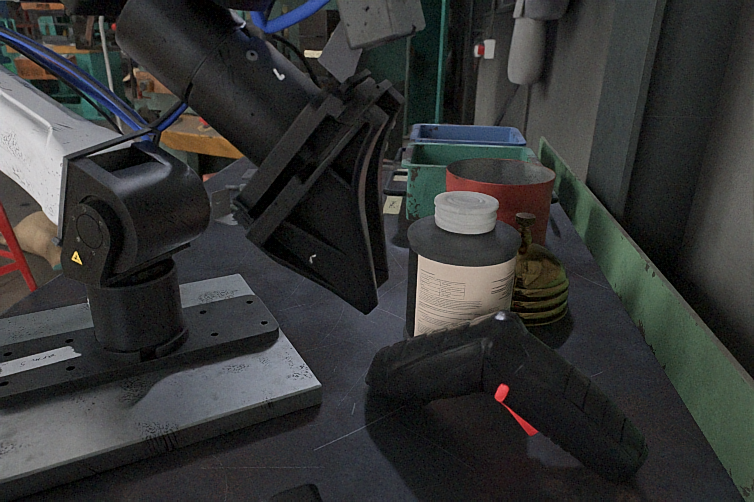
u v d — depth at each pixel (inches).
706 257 25.49
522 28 64.40
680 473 13.09
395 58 113.67
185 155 94.02
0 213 84.05
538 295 19.09
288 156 10.99
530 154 31.13
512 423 14.68
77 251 13.67
